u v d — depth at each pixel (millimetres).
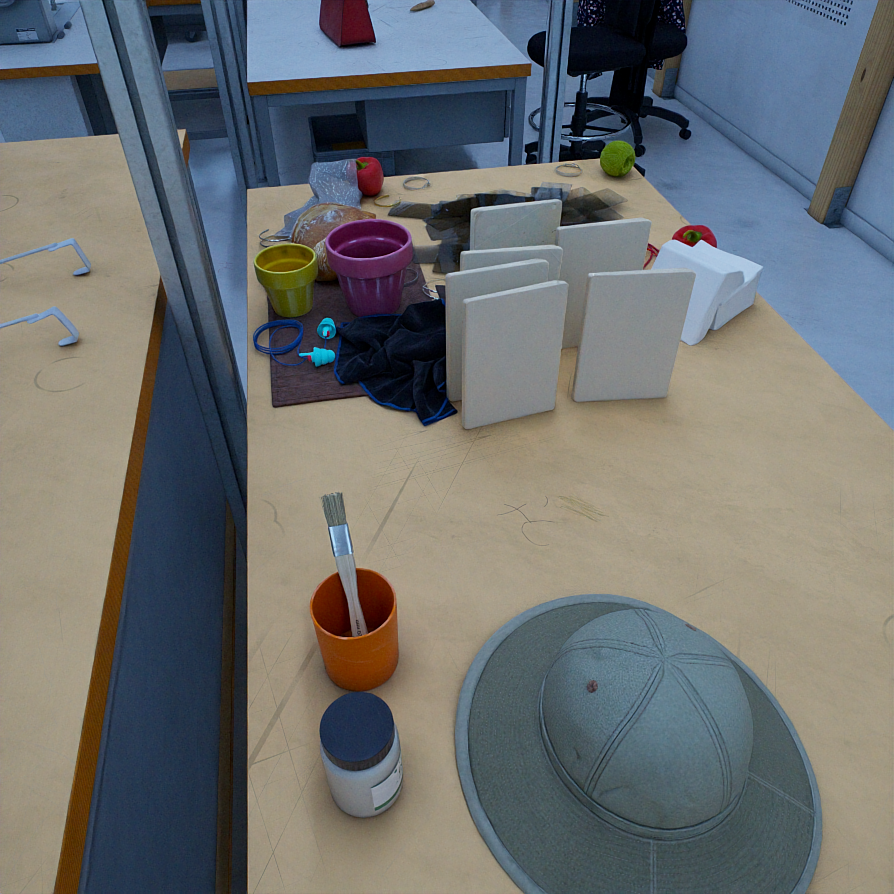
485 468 999
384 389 1111
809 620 817
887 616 820
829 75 3153
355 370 1127
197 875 956
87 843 586
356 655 708
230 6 3078
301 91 2308
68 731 582
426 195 1646
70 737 578
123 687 775
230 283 2864
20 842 521
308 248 1253
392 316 1262
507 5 6234
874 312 2676
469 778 683
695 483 975
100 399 891
